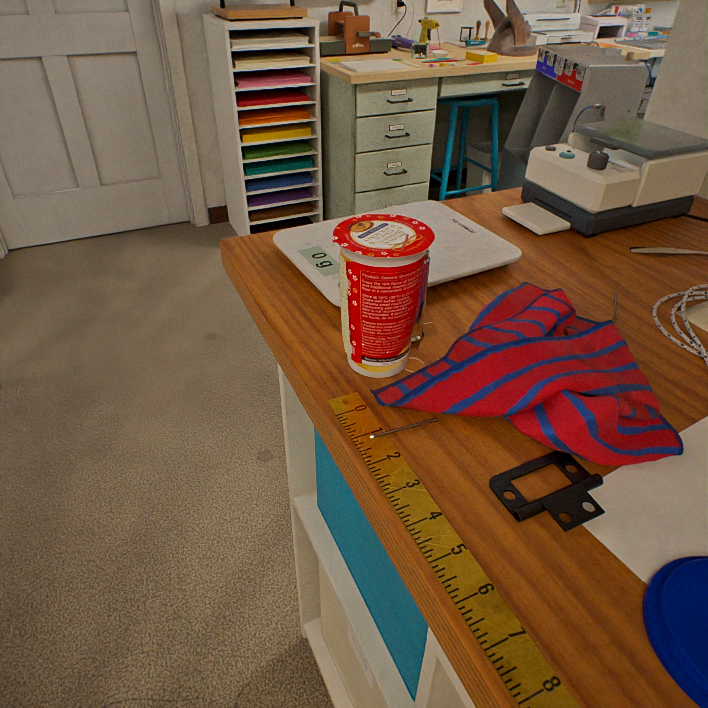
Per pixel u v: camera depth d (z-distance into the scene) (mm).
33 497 1428
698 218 672
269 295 525
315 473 867
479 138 3210
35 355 1908
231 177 2521
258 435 1617
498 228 654
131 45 2292
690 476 353
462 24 2788
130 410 1694
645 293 538
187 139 2519
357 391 415
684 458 365
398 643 647
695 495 340
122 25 2242
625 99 1996
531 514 322
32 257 2483
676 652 258
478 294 532
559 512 321
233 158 2394
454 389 388
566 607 283
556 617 279
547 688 251
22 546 1314
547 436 361
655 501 336
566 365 406
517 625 274
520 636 270
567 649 266
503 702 248
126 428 1632
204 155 2604
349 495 687
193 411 1695
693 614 268
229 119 2290
